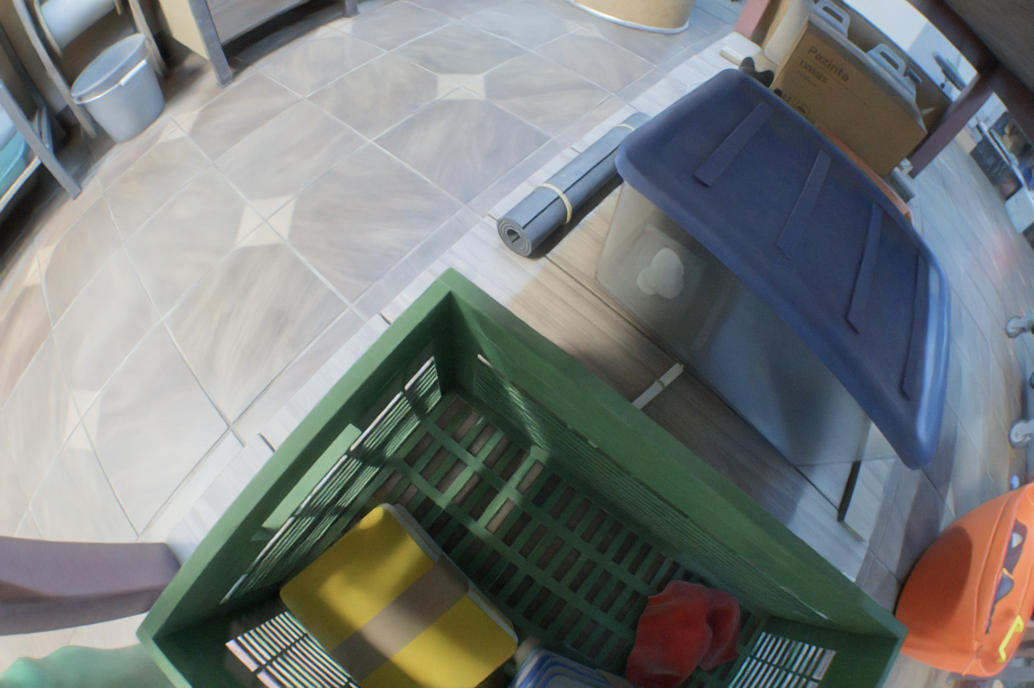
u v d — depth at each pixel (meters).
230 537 0.184
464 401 0.426
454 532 0.379
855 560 0.385
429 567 0.302
